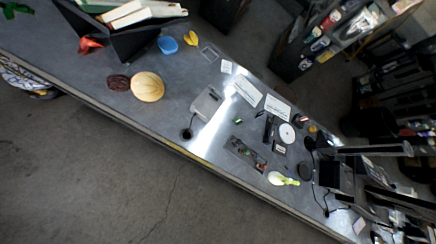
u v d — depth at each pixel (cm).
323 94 306.7
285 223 181.5
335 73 357.5
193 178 154.0
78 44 61.0
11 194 102.6
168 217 135.1
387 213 94.3
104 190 122.9
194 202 147.6
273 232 171.7
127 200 127.0
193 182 152.8
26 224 101.3
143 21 50.4
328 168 91.0
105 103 58.6
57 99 128.4
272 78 255.2
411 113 258.5
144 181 136.0
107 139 134.2
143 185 134.8
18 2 57.0
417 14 350.3
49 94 118.2
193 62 81.7
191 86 76.6
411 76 296.6
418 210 71.3
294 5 339.5
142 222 126.6
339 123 297.3
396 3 125.7
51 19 59.8
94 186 121.1
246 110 86.7
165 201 137.9
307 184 88.5
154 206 133.4
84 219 113.2
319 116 277.6
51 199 109.4
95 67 61.0
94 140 130.2
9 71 102.0
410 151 65.0
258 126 86.7
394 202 79.0
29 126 116.3
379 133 240.2
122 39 57.4
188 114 71.3
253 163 77.3
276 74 263.1
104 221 117.3
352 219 95.1
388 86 325.6
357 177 92.9
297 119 96.9
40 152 114.4
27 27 55.7
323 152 88.5
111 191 124.5
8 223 98.4
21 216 101.5
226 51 229.7
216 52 90.9
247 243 156.3
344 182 83.0
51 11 60.7
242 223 160.5
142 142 144.9
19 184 105.4
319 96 298.2
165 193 139.8
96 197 119.6
